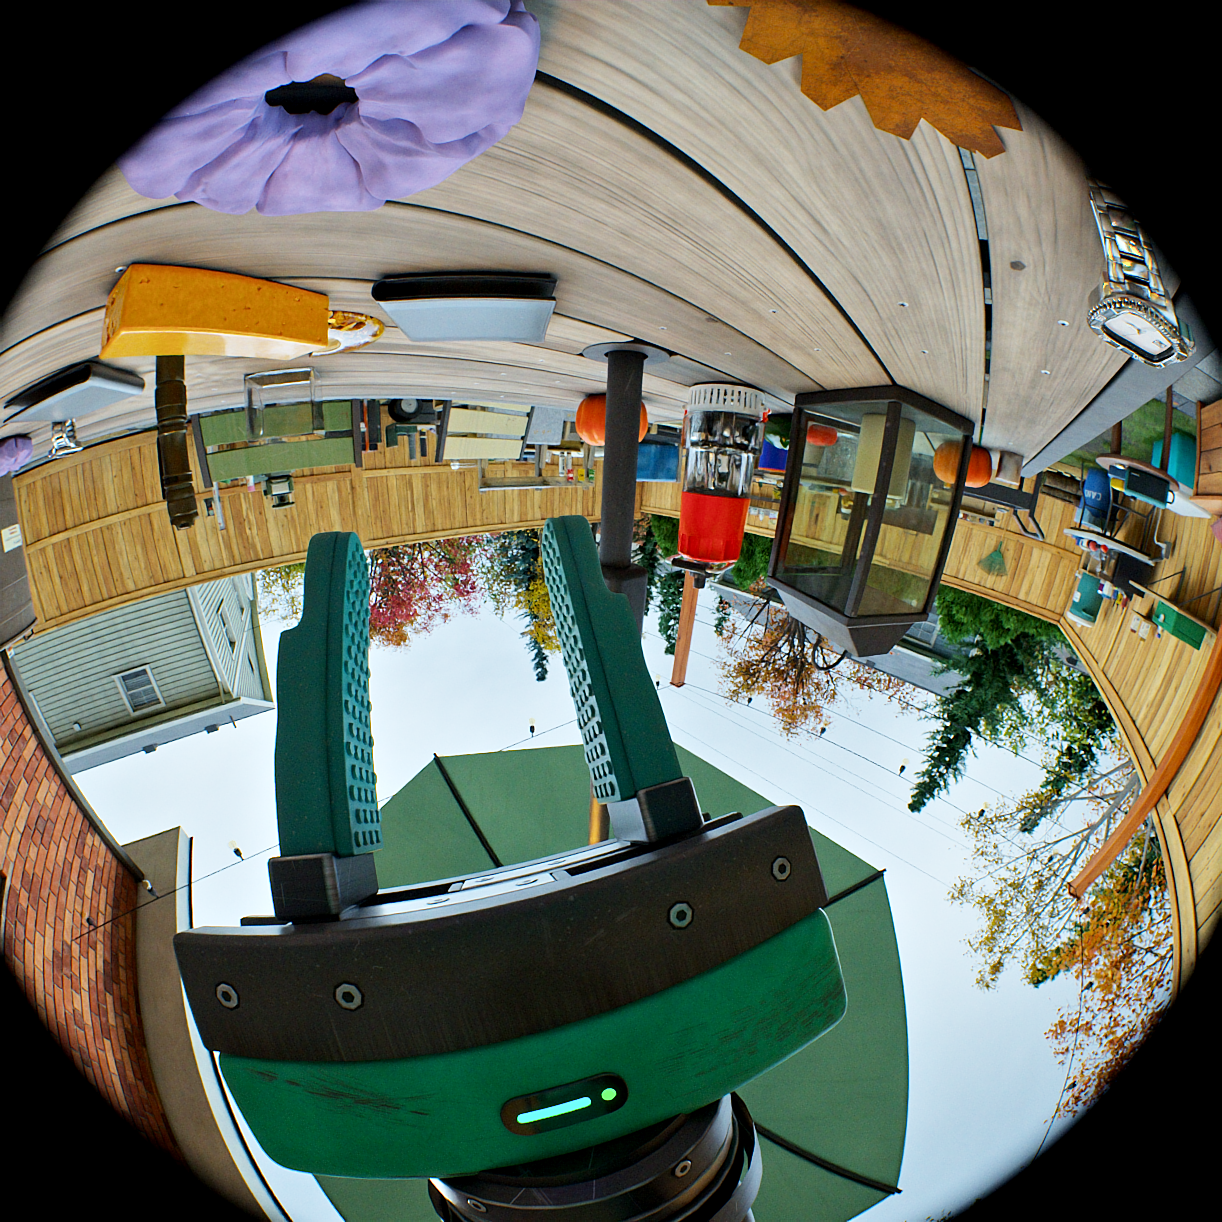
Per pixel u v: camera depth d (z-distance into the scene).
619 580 0.424
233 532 3.784
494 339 0.260
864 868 1.204
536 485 3.034
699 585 0.578
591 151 0.080
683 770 1.740
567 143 0.075
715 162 0.080
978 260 0.082
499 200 0.108
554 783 1.658
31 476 1.518
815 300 0.177
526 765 1.706
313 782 0.058
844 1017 0.757
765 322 0.229
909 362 0.233
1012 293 0.090
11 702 0.719
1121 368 0.081
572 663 0.092
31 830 0.622
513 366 0.417
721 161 0.079
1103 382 0.105
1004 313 0.109
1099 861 0.992
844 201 0.084
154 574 3.195
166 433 0.179
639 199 0.109
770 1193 0.334
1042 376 0.150
